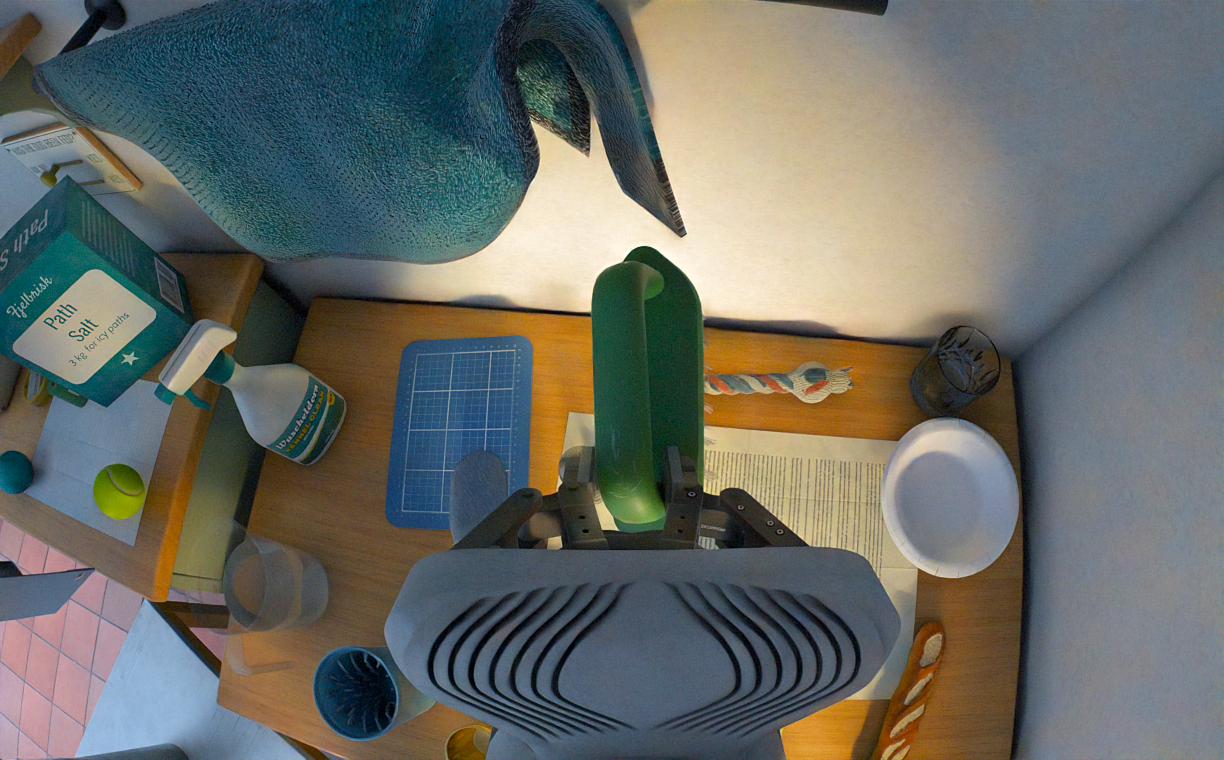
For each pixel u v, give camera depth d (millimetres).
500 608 88
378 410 715
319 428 665
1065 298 520
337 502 671
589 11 236
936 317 613
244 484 713
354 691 524
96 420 621
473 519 641
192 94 282
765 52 346
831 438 641
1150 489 378
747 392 652
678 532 203
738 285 627
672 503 220
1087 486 478
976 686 502
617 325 276
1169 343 373
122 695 636
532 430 685
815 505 613
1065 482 520
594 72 289
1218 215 309
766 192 479
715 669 84
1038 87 306
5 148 482
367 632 603
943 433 598
